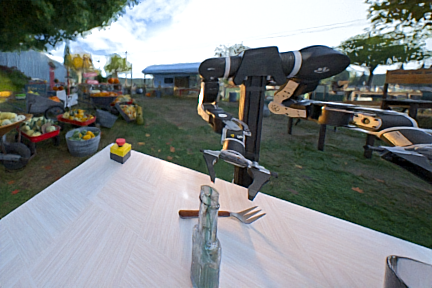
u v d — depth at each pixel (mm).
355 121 377
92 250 234
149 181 401
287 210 311
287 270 210
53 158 1726
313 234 261
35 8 2707
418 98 2125
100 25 5300
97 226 273
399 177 1421
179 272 207
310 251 235
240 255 228
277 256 227
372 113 349
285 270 210
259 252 233
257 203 329
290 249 237
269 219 290
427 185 1307
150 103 6765
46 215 295
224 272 207
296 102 505
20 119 1566
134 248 237
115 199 337
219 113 526
